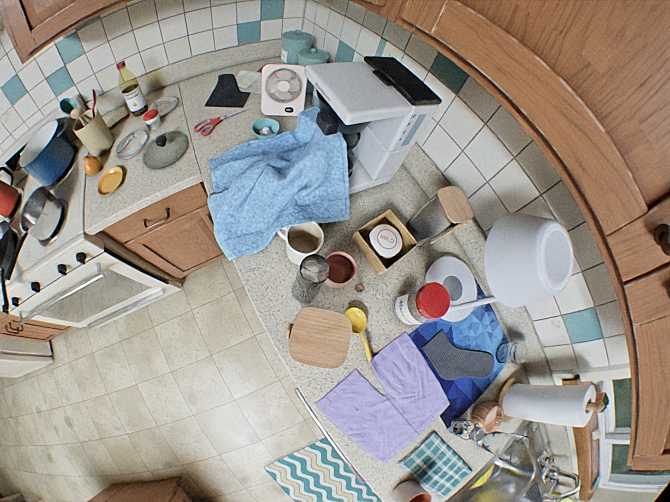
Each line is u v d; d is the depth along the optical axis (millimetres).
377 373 479
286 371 1215
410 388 473
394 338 526
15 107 288
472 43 165
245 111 760
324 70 416
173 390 1026
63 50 325
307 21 821
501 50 143
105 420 775
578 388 257
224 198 583
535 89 136
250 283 529
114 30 427
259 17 735
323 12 708
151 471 703
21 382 542
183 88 785
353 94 391
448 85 485
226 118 733
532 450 376
